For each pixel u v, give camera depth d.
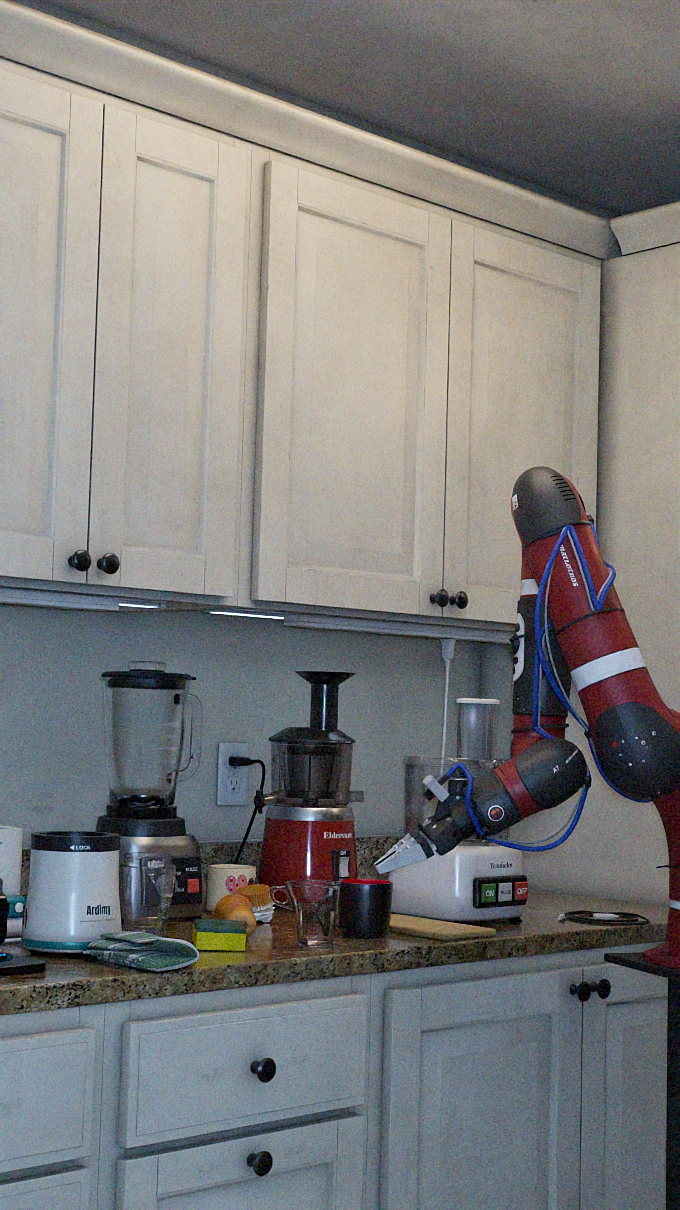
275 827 2.917
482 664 3.509
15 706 2.742
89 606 2.501
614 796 3.232
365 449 2.850
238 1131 2.214
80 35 2.447
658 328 3.234
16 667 2.745
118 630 2.887
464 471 3.016
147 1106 2.089
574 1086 2.654
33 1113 1.978
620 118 3.285
